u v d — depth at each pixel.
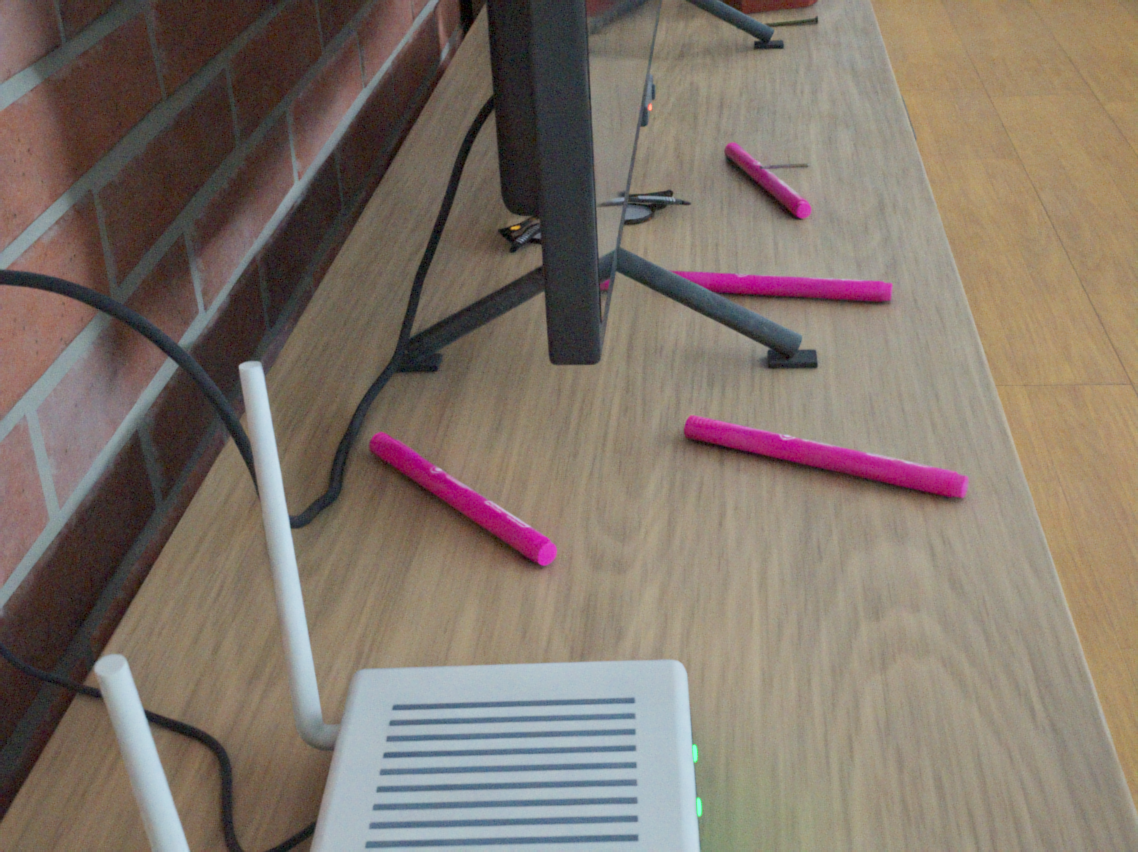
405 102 1.648
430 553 0.742
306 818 0.585
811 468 0.793
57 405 0.805
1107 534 1.637
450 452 0.829
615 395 0.877
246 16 1.120
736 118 1.319
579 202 0.728
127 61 0.900
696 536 0.742
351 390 0.902
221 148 1.065
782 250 1.053
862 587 0.697
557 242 0.739
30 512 0.774
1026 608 0.676
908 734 0.607
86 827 0.588
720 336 0.939
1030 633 0.660
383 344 0.956
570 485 0.792
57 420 0.805
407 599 0.709
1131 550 1.609
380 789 0.542
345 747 0.563
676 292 0.881
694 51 1.516
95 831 0.585
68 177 0.819
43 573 0.788
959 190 2.567
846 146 1.237
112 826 0.587
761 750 0.604
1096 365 1.981
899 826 0.563
